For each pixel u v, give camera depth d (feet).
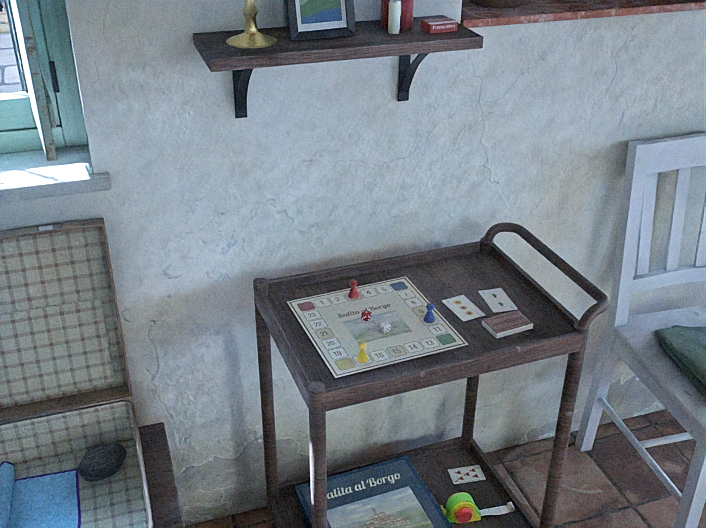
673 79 6.162
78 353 5.309
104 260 5.231
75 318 5.246
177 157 5.188
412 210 5.960
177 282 5.617
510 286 5.611
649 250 6.565
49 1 4.970
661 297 7.275
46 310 5.176
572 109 5.996
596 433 7.748
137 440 4.979
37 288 5.143
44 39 5.071
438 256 5.920
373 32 4.881
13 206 4.997
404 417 6.956
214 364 6.043
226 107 5.137
